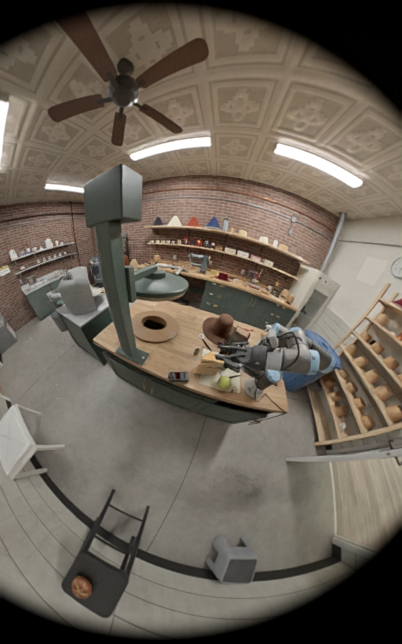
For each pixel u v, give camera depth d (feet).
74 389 3.600
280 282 5.379
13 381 2.837
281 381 1.654
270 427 2.248
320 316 3.365
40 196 3.040
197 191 4.536
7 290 4.308
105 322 4.129
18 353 4.173
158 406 3.523
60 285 2.908
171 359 2.330
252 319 6.210
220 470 1.564
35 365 3.955
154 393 3.286
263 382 1.348
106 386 3.965
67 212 6.158
